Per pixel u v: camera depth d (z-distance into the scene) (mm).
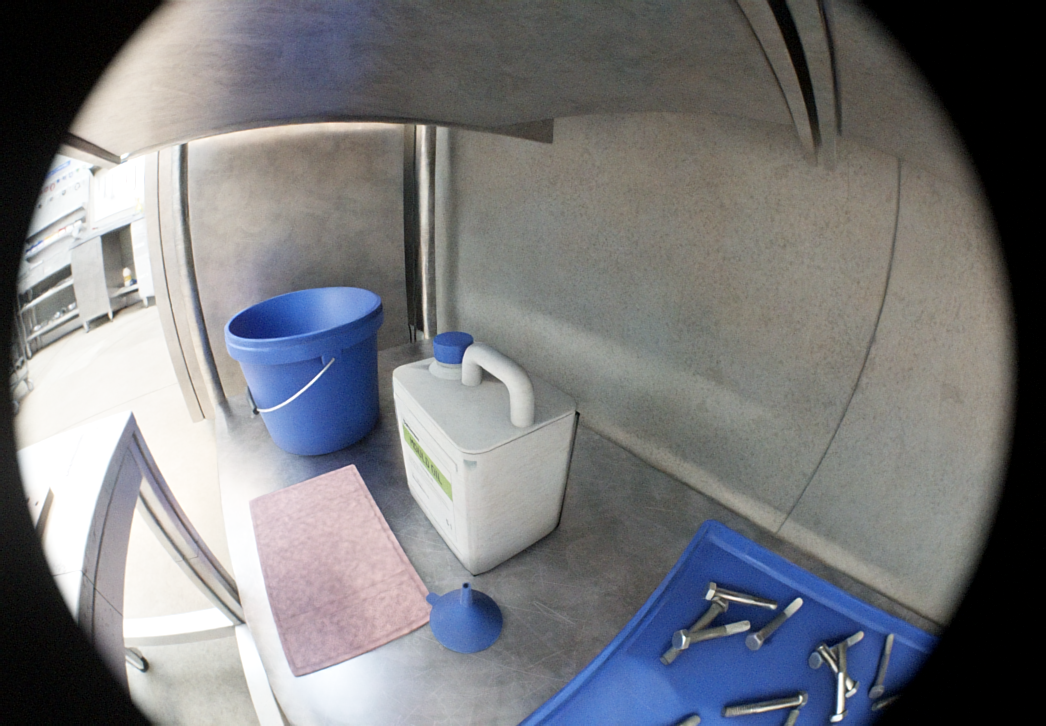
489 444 308
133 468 185
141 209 2001
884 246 266
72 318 1647
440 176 931
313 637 277
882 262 275
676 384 582
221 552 529
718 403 529
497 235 823
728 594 288
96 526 99
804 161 318
